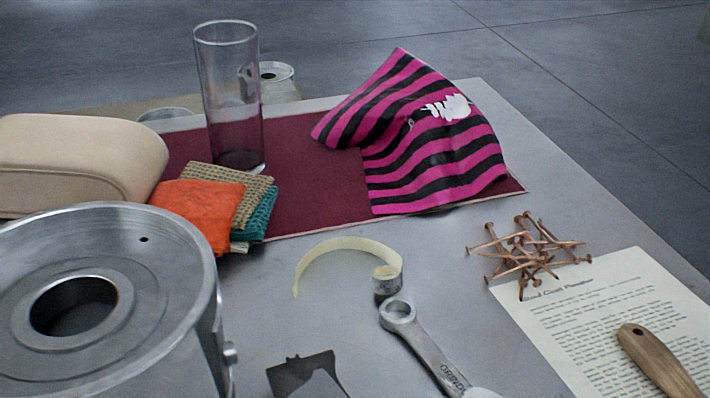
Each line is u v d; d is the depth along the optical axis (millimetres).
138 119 1849
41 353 360
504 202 674
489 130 713
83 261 425
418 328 515
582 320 536
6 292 399
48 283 401
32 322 386
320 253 599
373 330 524
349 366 493
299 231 628
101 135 616
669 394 466
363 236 625
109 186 593
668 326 531
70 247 436
